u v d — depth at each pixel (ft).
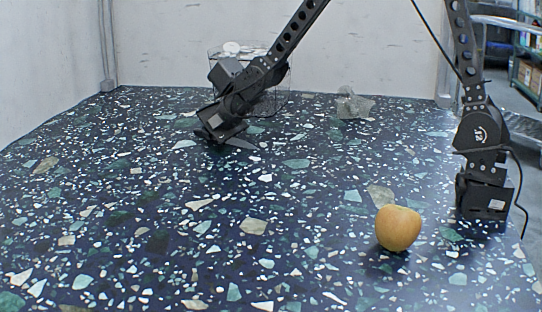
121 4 4.539
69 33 4.001
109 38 4.569
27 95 3.466
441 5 3.916
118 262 1.907
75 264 1.869
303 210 2.355
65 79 4.031
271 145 3.200
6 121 3.224
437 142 3.238
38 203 2.380
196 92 4.554
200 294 1.730
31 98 3.533
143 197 2.484
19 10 3.160
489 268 1.811
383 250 2.000
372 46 4.238
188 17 4.470
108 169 2.831
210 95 4.437
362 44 4.245
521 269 1.772
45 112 3.797
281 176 2.735
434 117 3.787
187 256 1.972
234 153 3.070
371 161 2.930
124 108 4.091
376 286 1.763
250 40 4.462
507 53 16.111
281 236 2.128
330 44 4.292
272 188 2.590
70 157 3.016
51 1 3.609
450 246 1.999
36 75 3.591
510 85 14.127
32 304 1.573
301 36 2.493
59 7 3.746
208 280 1.815
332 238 2.106
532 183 7.343
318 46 4.336
